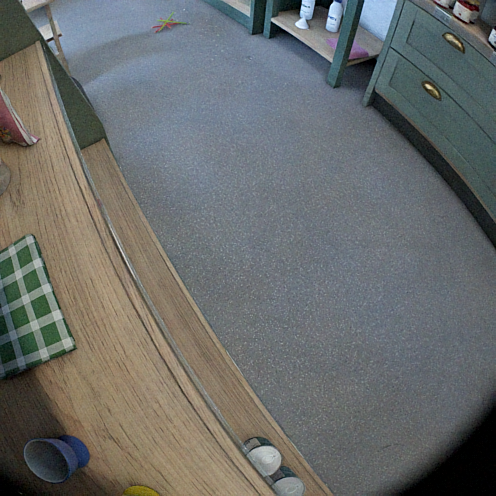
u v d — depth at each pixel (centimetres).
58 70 72.4
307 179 108.5
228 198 104.5
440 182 108.3
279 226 99.0
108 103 130.0
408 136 119.0
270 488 20.8
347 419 66.1
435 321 79.1
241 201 103.9
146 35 161.3
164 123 122.6
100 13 183.5
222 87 134.3
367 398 68.9
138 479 21.2
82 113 87.8
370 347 77.3
